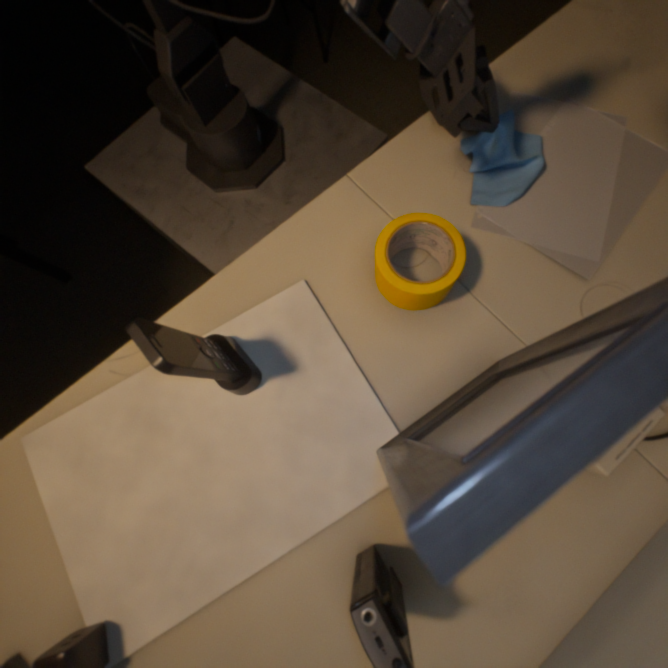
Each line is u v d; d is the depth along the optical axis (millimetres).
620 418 85
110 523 310
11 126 1563
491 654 283
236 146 517
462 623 289
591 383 88
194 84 444
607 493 310
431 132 406
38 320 1337
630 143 396
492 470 82
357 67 1592
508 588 294
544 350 231
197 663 287
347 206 386
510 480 82
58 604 300
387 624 212
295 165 571
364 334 350
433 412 315
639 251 364
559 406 87
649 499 308
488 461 84
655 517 304
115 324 1325
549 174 389
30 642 294
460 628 288
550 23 441
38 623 297
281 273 369
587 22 440
